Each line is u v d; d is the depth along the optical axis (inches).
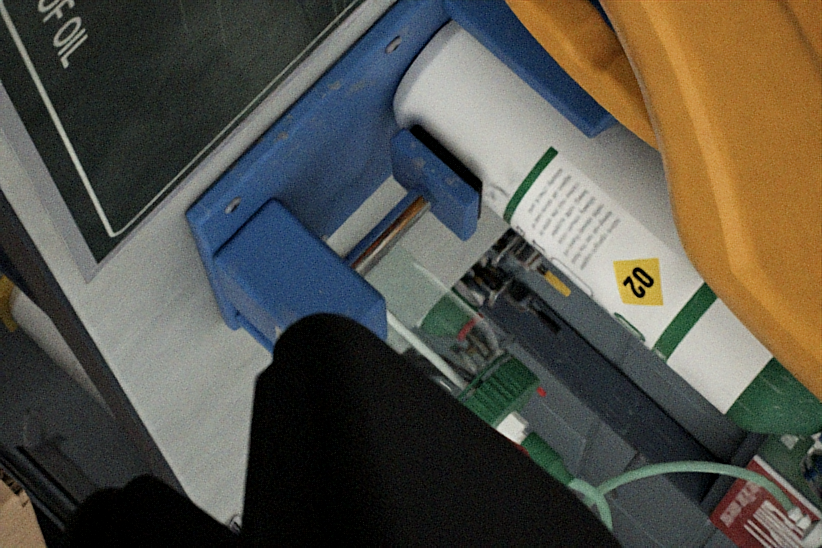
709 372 41.29
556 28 37.69
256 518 2.32
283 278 41.20
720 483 108.02
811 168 32.49
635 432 115.75
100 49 31.22
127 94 33.28
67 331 42.10
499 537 2.36
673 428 115.76
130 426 50.20
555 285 84.66
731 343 40.83
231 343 49.11
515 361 51.35
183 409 49.98
